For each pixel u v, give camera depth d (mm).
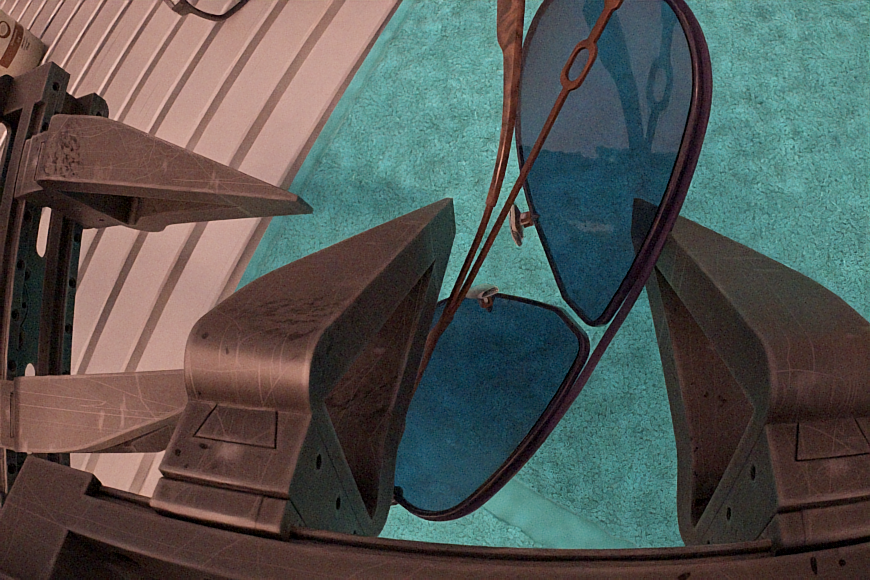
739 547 60
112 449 161
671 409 113
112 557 70
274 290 92
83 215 171
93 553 71
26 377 125
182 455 74
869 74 212
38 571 61
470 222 258
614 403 225
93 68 380
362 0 307
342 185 281
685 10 105
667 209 111
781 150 221
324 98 301
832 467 61
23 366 170
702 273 93
